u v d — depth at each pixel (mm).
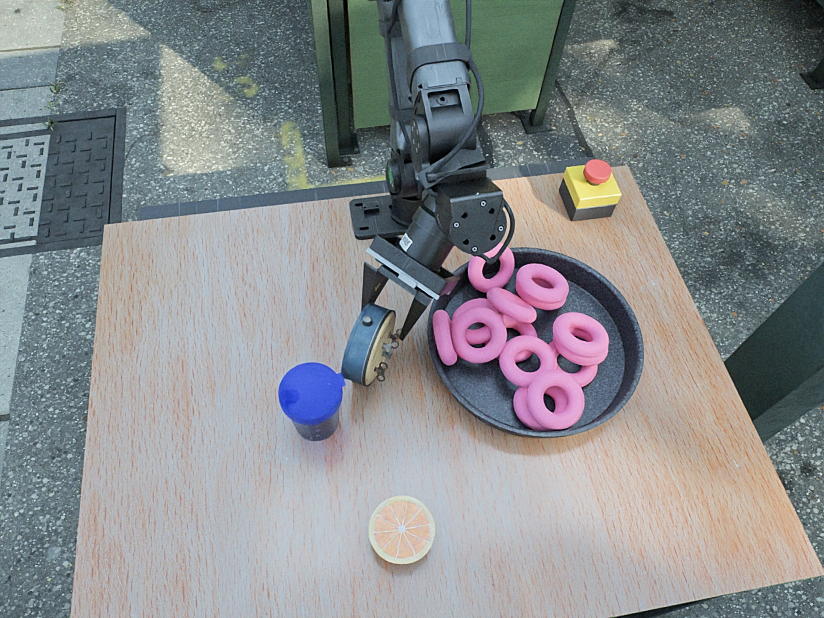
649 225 1012
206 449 800
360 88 1924
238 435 811
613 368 874
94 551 734
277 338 886
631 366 855
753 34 2542
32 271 1851
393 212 997
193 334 885
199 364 862
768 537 764
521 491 784
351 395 844
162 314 901
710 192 2091
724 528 768
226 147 2133
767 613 1431
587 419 834
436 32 679
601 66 2410
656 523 769
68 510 1503
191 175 2063
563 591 726
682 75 2397
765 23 2582
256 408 831
